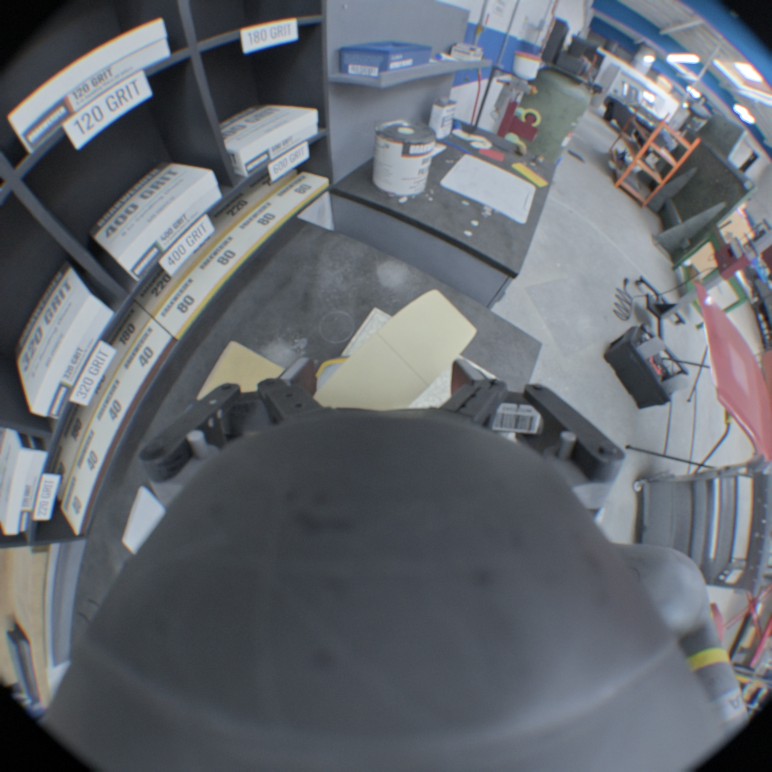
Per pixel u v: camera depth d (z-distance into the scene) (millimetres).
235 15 132
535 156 944
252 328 554
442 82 745
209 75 208
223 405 89
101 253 253
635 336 1414
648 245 2342
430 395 540
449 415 68
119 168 201
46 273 169
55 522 184
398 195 716
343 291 599
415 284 621
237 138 275
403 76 397
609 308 1846
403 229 761
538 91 1356
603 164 3018
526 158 918
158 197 229
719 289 2571
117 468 419
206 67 190
